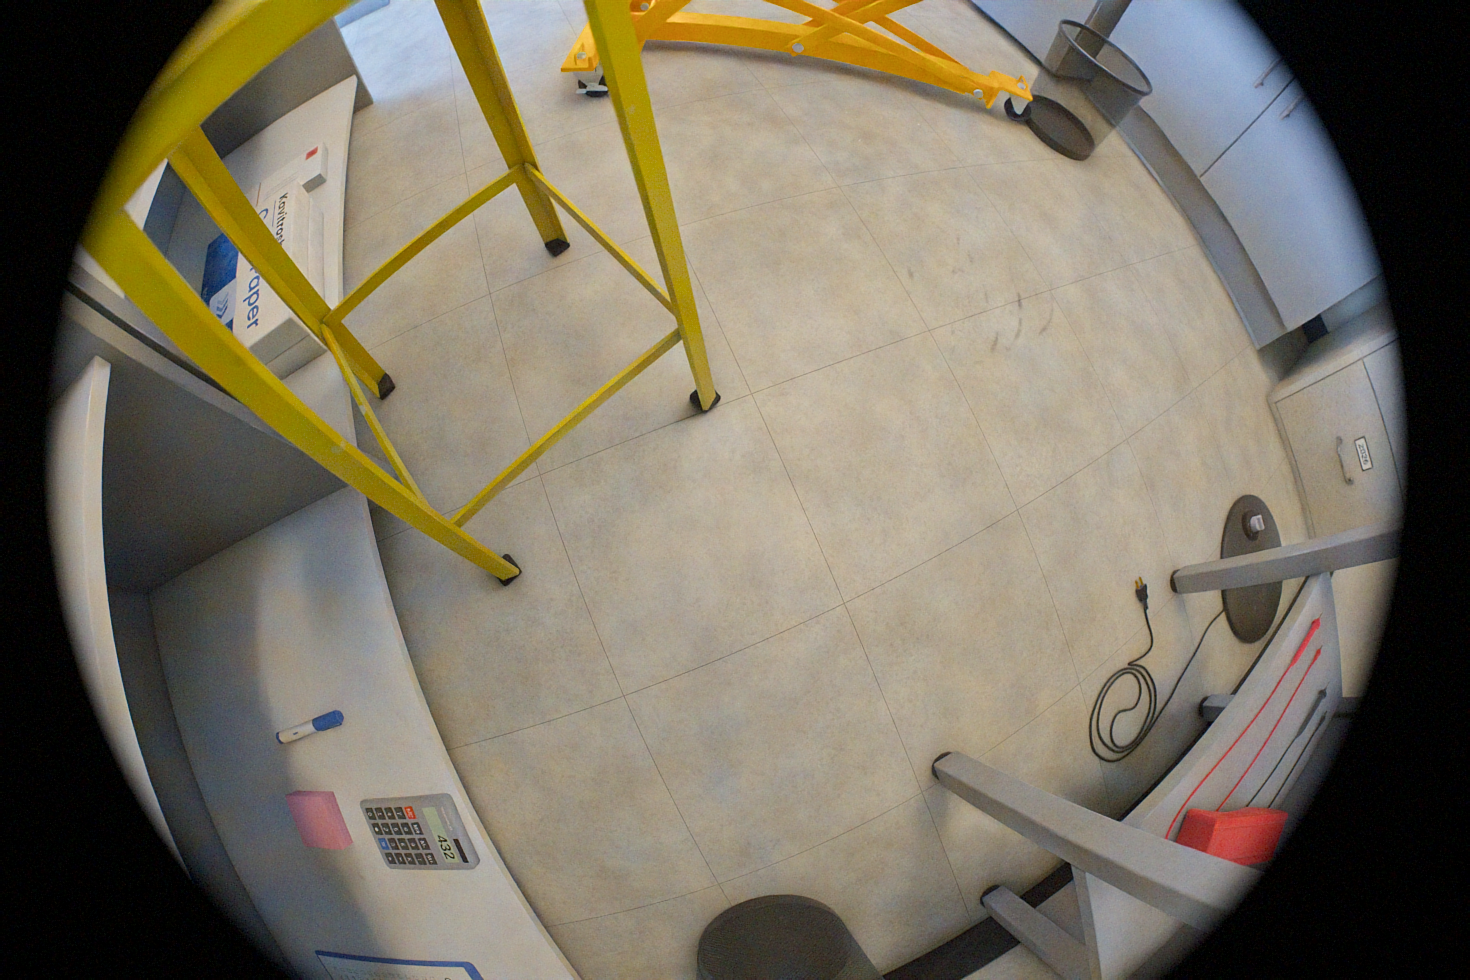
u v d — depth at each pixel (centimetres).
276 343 52.3
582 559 66.7
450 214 54.6
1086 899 28.1
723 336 76.0
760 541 68.9
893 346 77.6
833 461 72.3
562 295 76.3
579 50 79.9
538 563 66.1
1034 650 66.9
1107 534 72.4
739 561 68.0
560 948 50.6
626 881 55.2
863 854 58.0
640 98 25.5
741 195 83.3
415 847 43.3
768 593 67.2
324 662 49.9
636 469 70.2
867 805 60.2
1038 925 41.9
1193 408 80.9
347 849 42.9
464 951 40.7
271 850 40.1
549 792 58.1
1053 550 71.1
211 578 50.2
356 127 86.0
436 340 73.2
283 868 39.6
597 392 49.8
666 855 56.8
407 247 53.1
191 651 46.6
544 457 69.8
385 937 39.3
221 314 50.0
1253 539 70.6
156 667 43.2
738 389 74.1
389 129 85.6
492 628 63.4
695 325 52.3
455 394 71.2
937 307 80.2
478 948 41.2
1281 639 35.8
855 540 69.7
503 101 45.5
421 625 62.5
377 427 47.9
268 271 37.0
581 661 63.3
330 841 40.6
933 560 69.6
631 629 64.9
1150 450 77.2
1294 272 65.9
